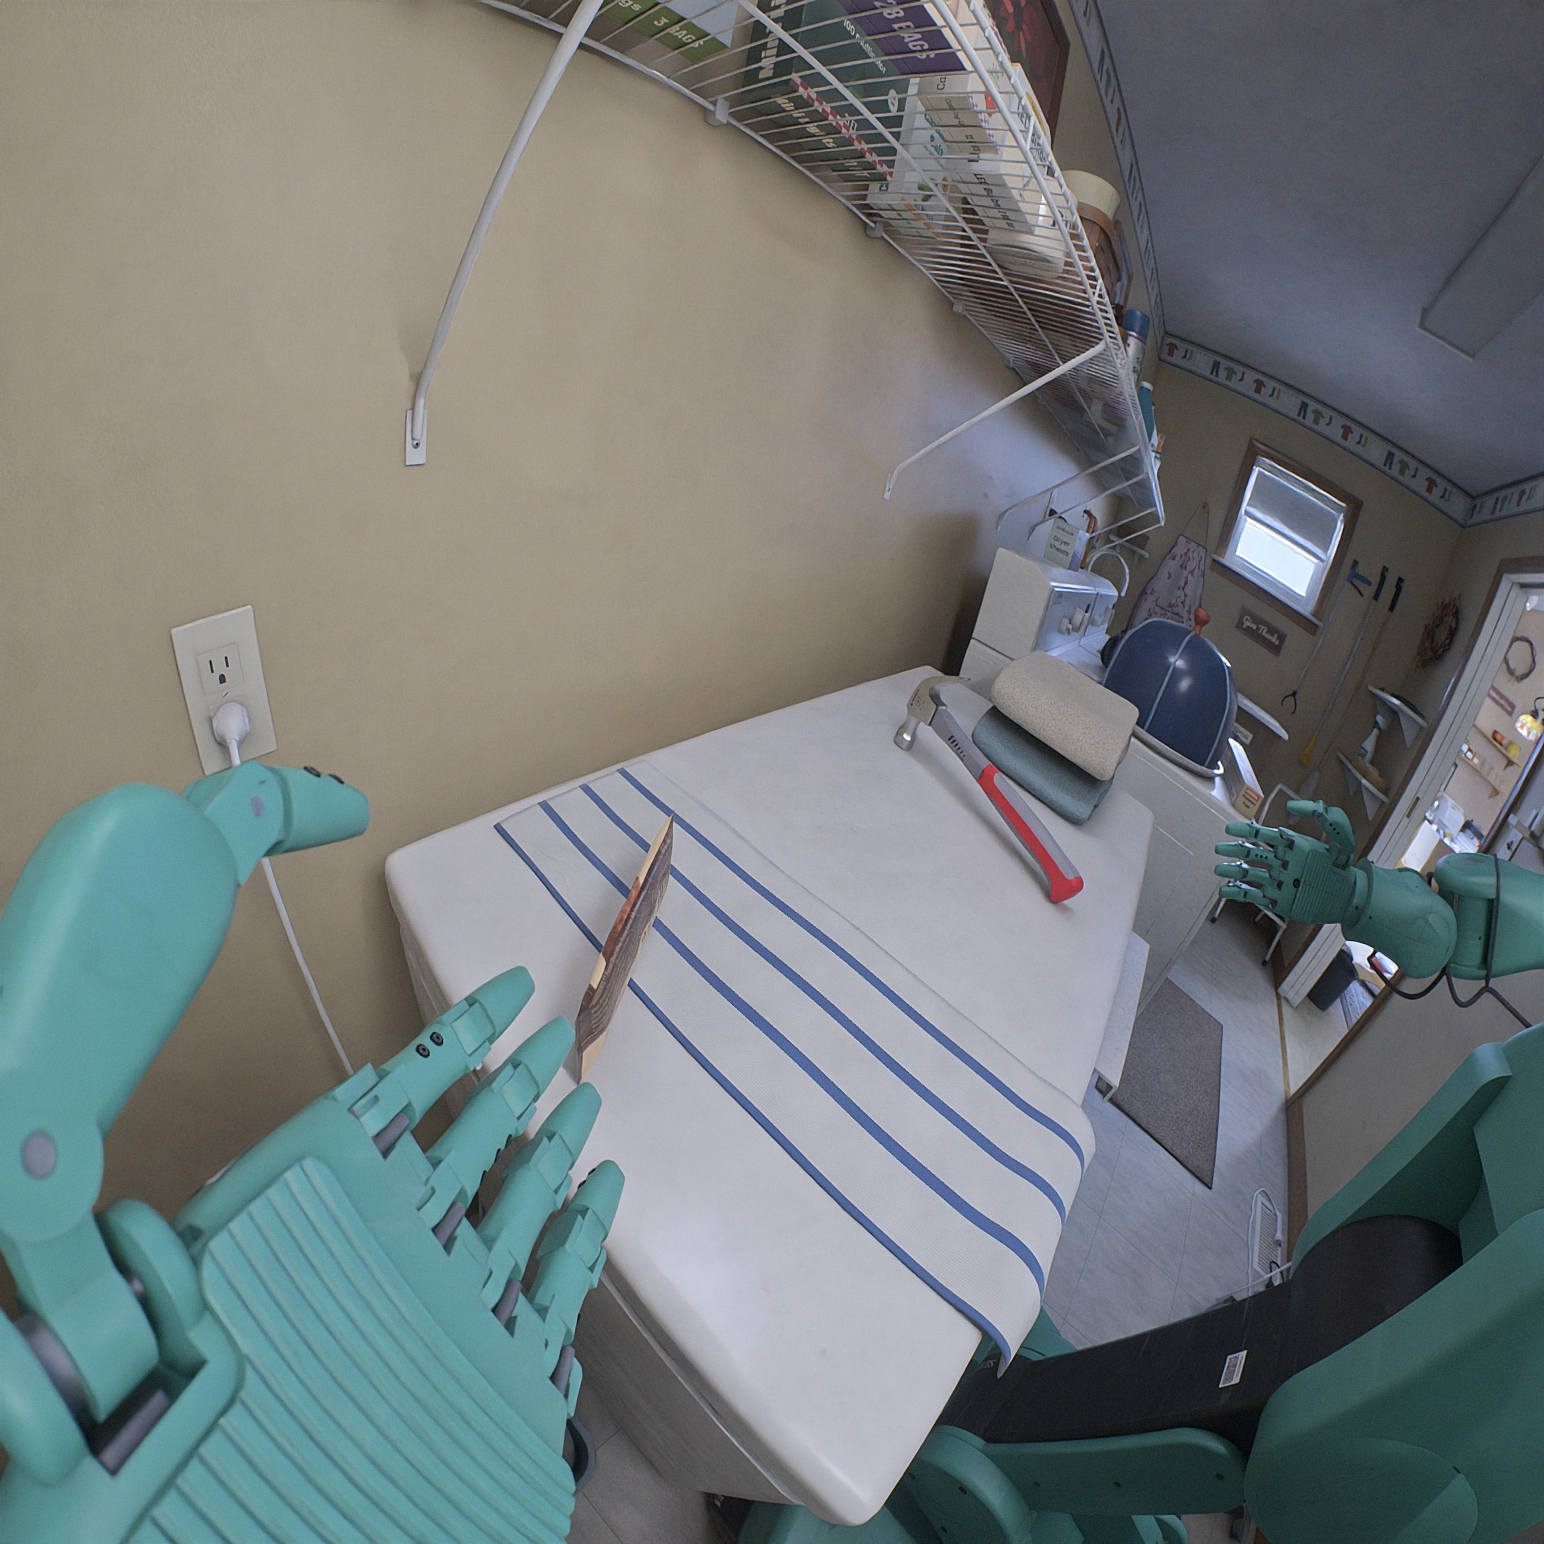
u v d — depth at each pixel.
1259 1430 0.160
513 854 0.471
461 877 0.438
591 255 0.370
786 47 0.266
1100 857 0.667
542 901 0.438
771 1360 0.231
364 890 0.524
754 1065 0.363
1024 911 0.545
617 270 0.393
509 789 0.615
